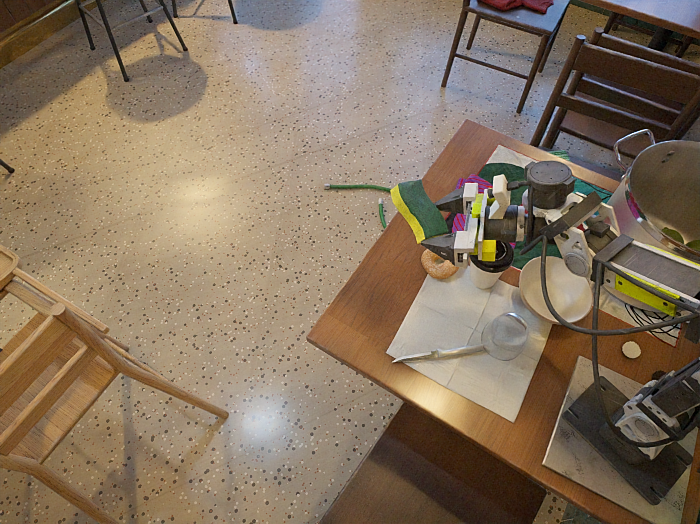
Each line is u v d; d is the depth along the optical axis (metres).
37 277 2.003
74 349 1.248
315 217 2.157
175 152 2.363
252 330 1.878
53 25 2.833
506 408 0.978
